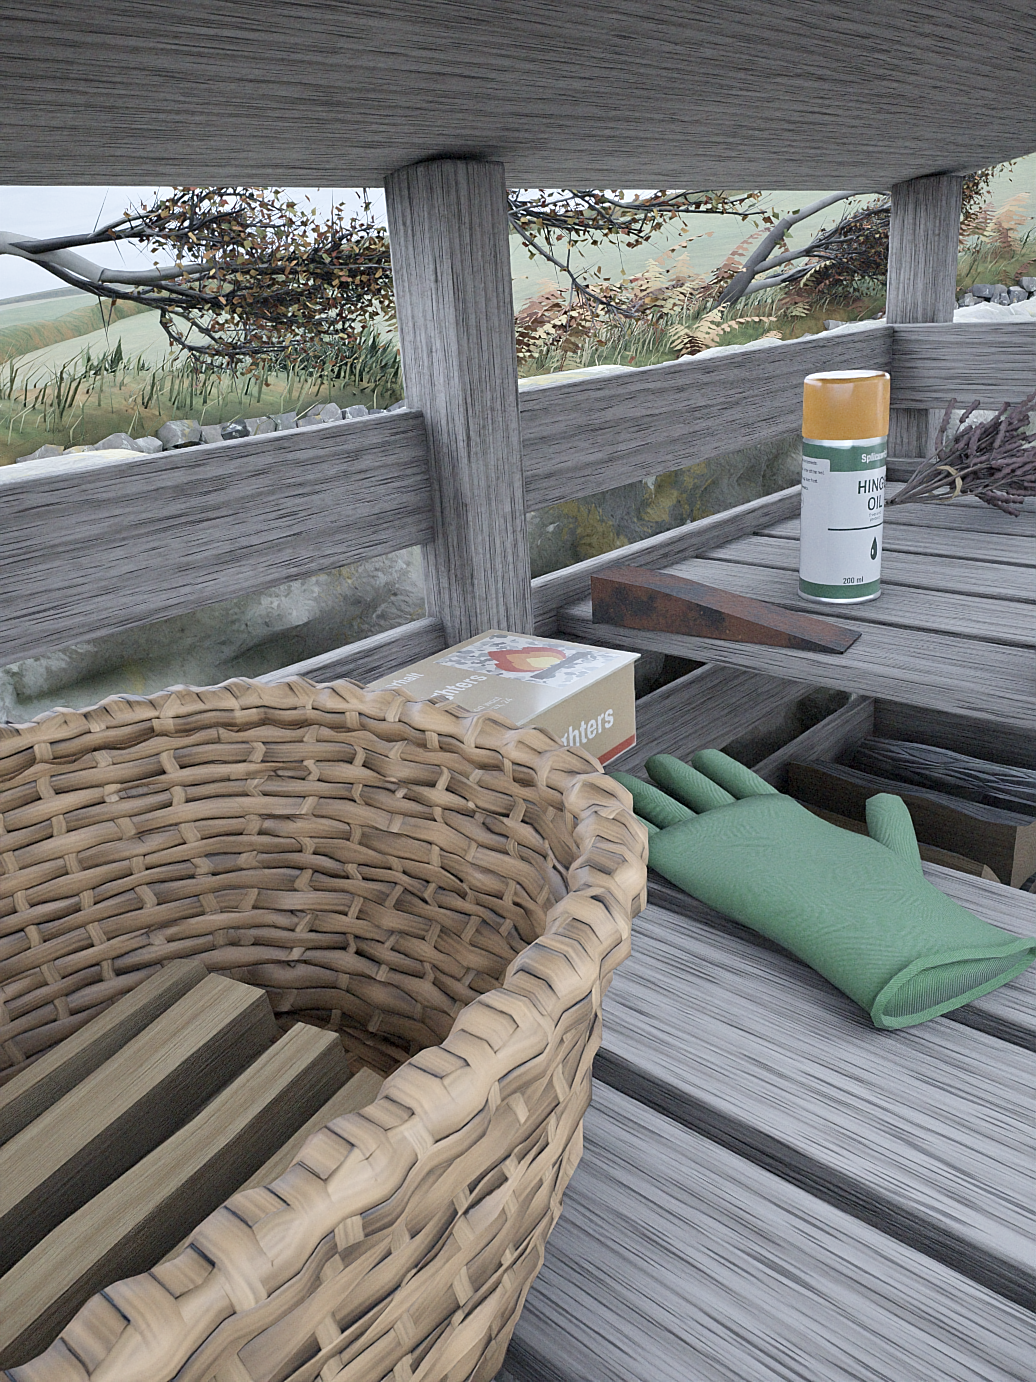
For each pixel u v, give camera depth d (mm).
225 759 408
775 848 488
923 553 1027
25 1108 329
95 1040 351
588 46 568
